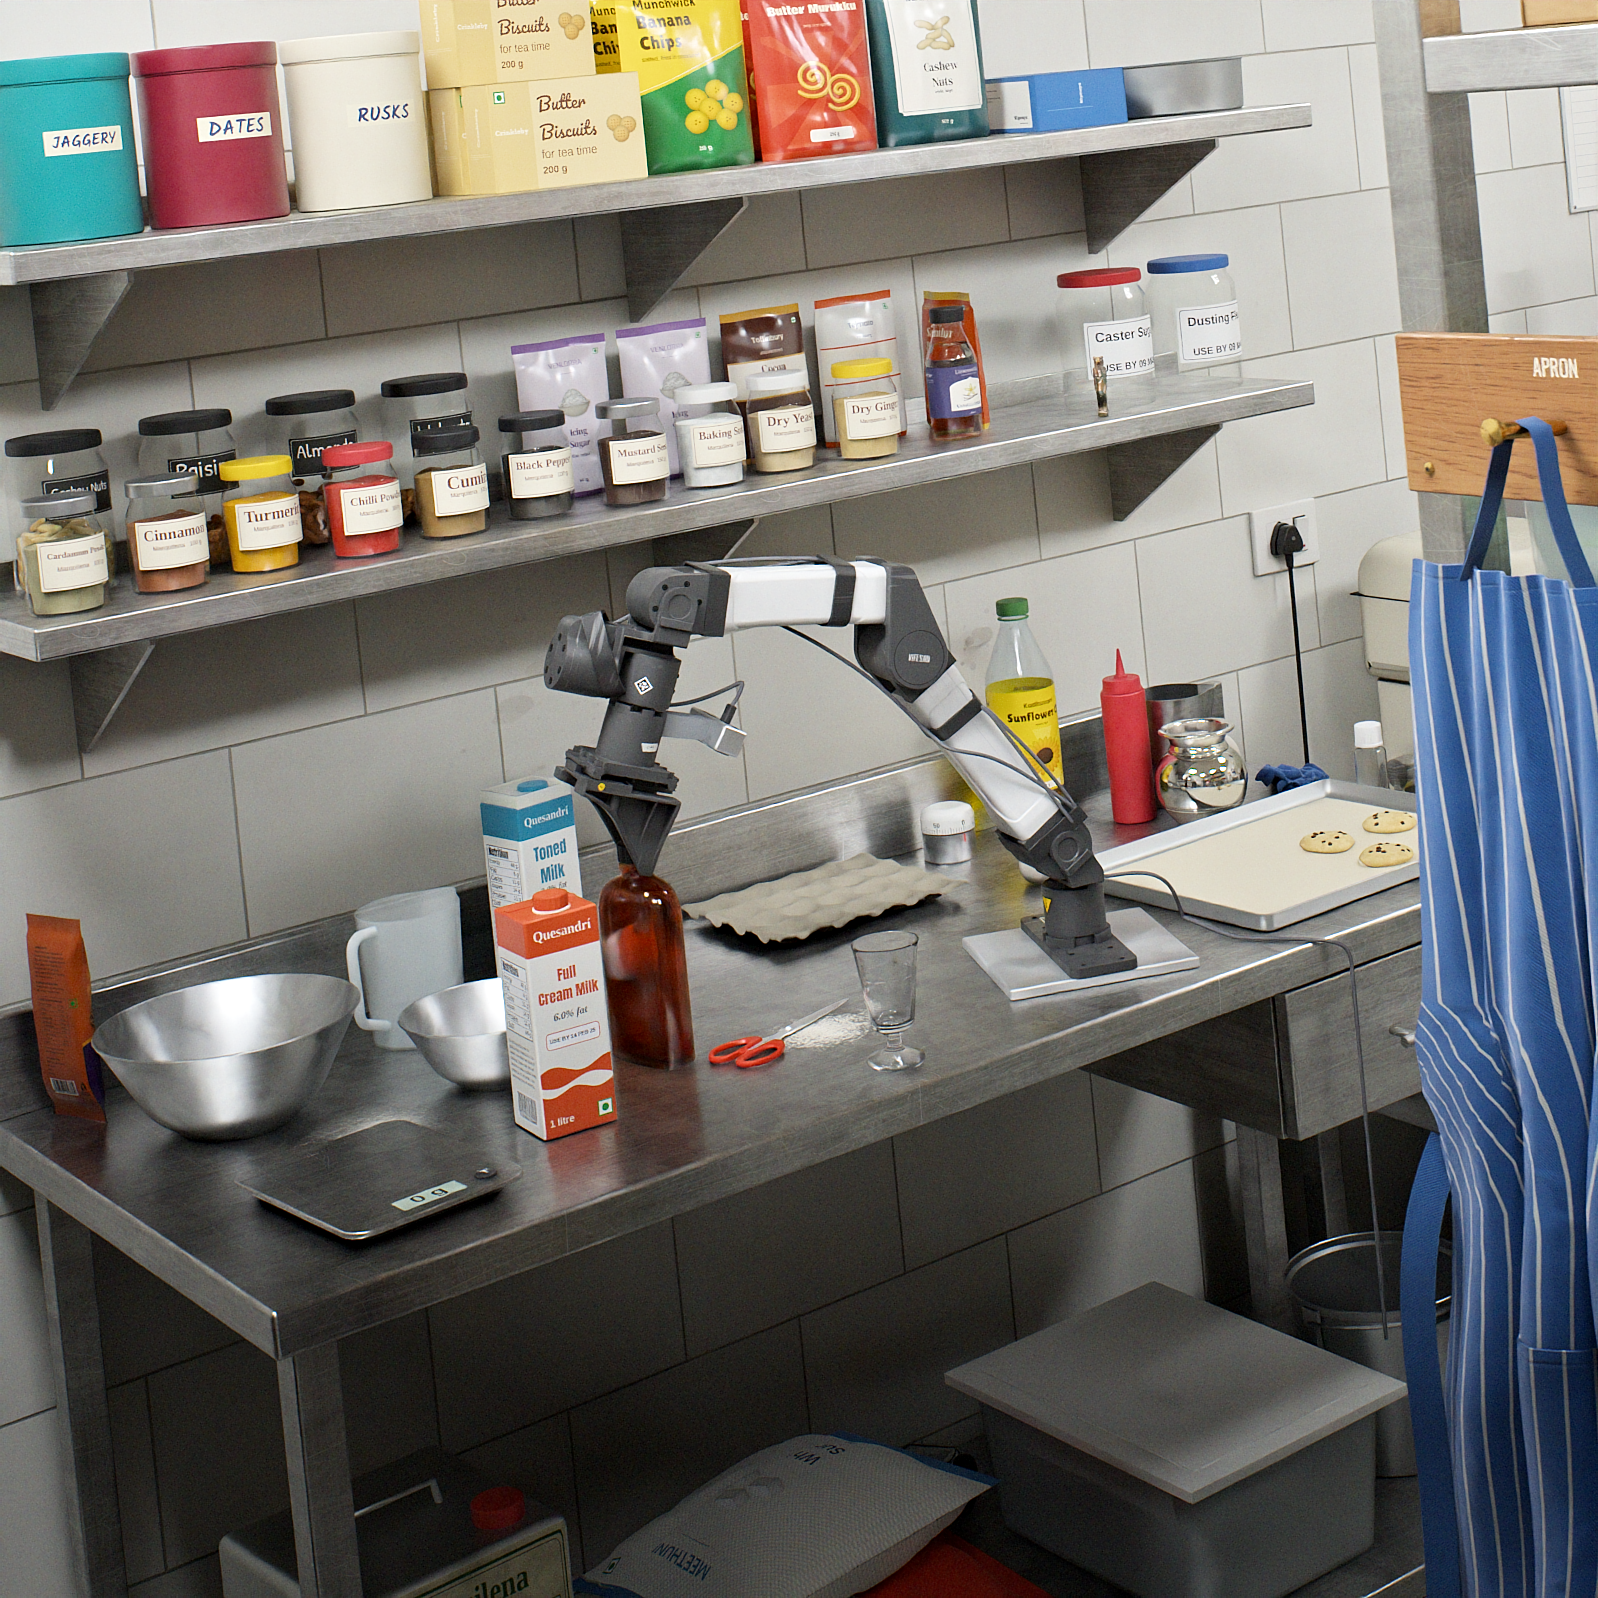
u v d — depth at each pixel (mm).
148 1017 2795
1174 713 3538
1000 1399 3172
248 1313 2326
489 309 3175
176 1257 2440
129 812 2914
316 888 3031
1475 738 1673
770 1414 3343
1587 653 1580
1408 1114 3609
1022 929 3069
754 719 3362
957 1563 2971
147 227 2870
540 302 3213
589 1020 2633
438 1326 3097
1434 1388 1741
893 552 3489
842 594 2856
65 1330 2774
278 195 2797
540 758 3193
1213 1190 3759
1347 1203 3901
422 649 3113
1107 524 3690
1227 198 3833
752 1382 3330
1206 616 3786
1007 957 2982
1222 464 3811
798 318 3335
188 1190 2572
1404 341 1733
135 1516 2893
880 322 3387
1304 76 3925
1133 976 2908
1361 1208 3916
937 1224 3494
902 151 3149
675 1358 3270
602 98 2972
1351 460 3953
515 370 3109
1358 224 3976
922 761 3479
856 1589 2857
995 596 3579
